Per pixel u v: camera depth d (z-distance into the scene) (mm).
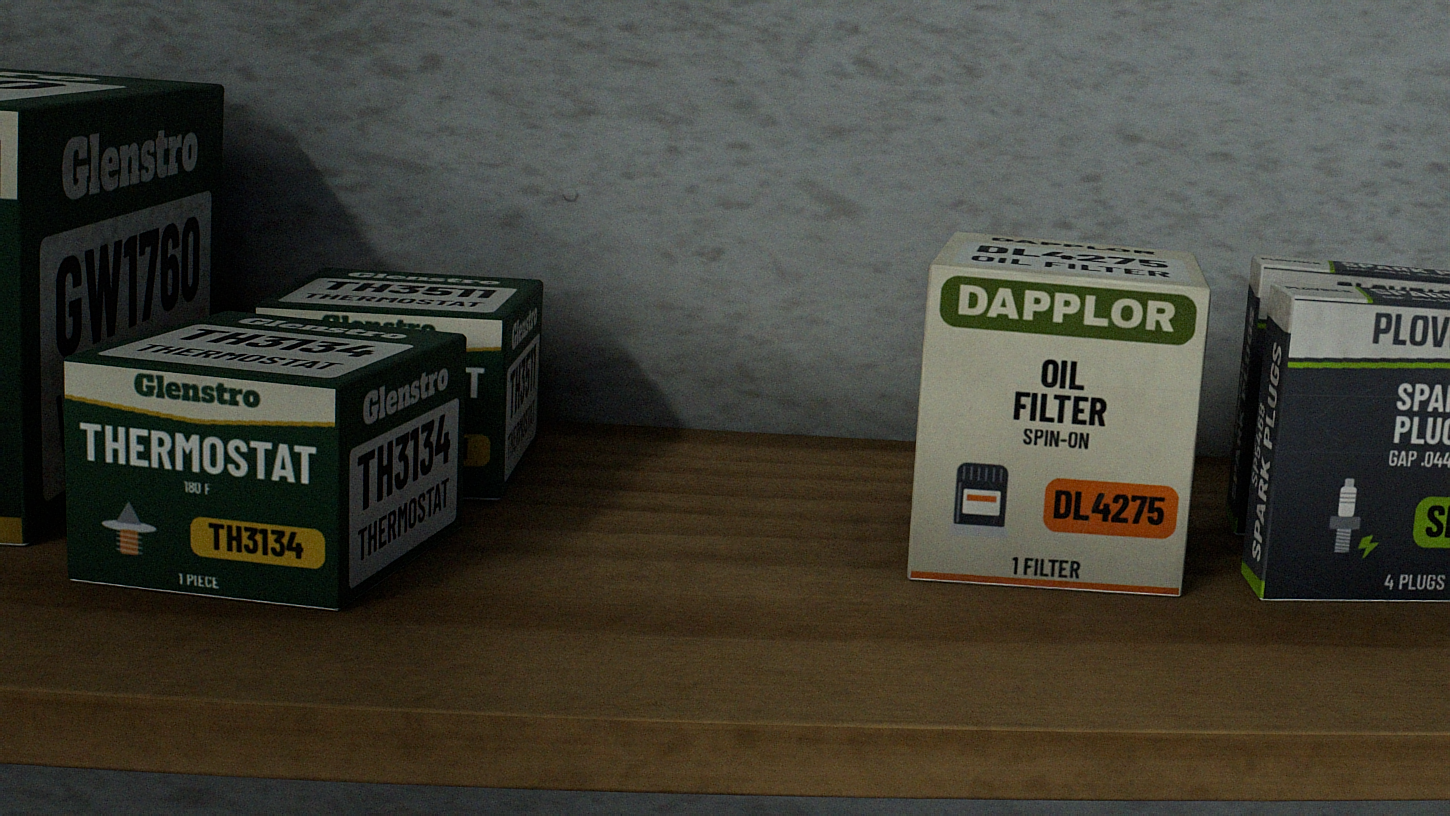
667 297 597
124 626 359
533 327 535
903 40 602
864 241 610
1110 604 462
